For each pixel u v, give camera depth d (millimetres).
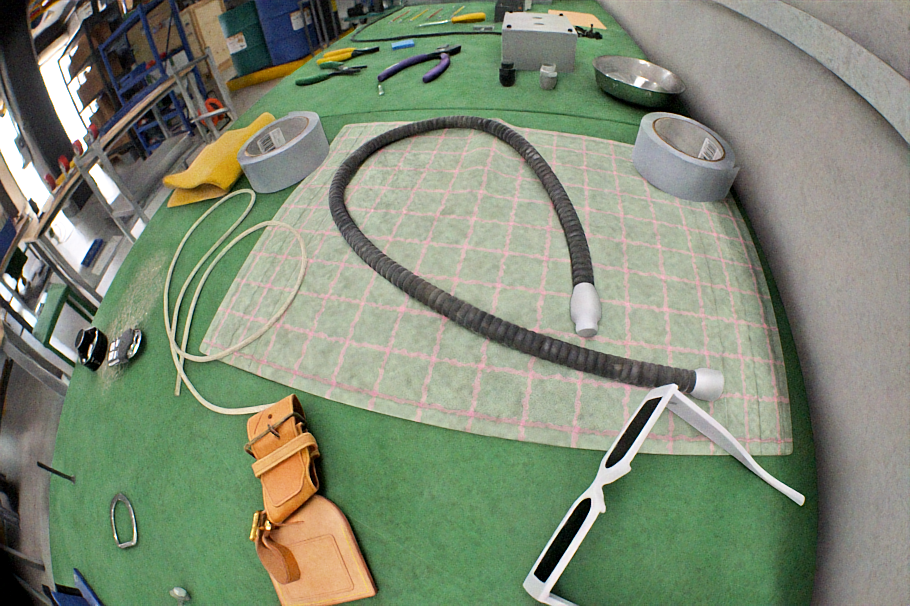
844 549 108
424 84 470
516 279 257
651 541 156
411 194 313
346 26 4078
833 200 190
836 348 185
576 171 331
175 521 143
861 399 147
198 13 2666
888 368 124
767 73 252
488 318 221
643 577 143
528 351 215
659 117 323
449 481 182
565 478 182
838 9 109
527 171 330
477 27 663
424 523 167
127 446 166
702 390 188
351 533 157
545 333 232
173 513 146
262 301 248
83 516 106
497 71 495
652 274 259
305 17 2488
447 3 957
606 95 448
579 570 150
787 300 259
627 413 200
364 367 219
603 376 207
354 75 524
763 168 295
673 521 161
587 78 485
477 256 269
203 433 186
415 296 238
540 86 458
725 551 144
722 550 145
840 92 152
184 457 173
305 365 218
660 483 175
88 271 969
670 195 314
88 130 689
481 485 180
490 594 144
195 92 1334
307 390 208
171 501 151
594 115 407
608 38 664
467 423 199
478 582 148
